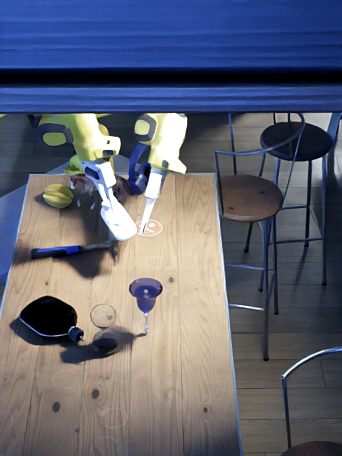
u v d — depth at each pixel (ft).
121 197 10.907
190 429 7.920
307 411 12.774
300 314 14.473
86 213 10.626
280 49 1.001
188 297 9.385
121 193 10.979
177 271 9.740
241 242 16.047
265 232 12.524
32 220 10.501
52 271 9.726
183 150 18.642
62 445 7.764
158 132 9.201
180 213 10.638
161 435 7.860
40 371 8.491
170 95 1.016
